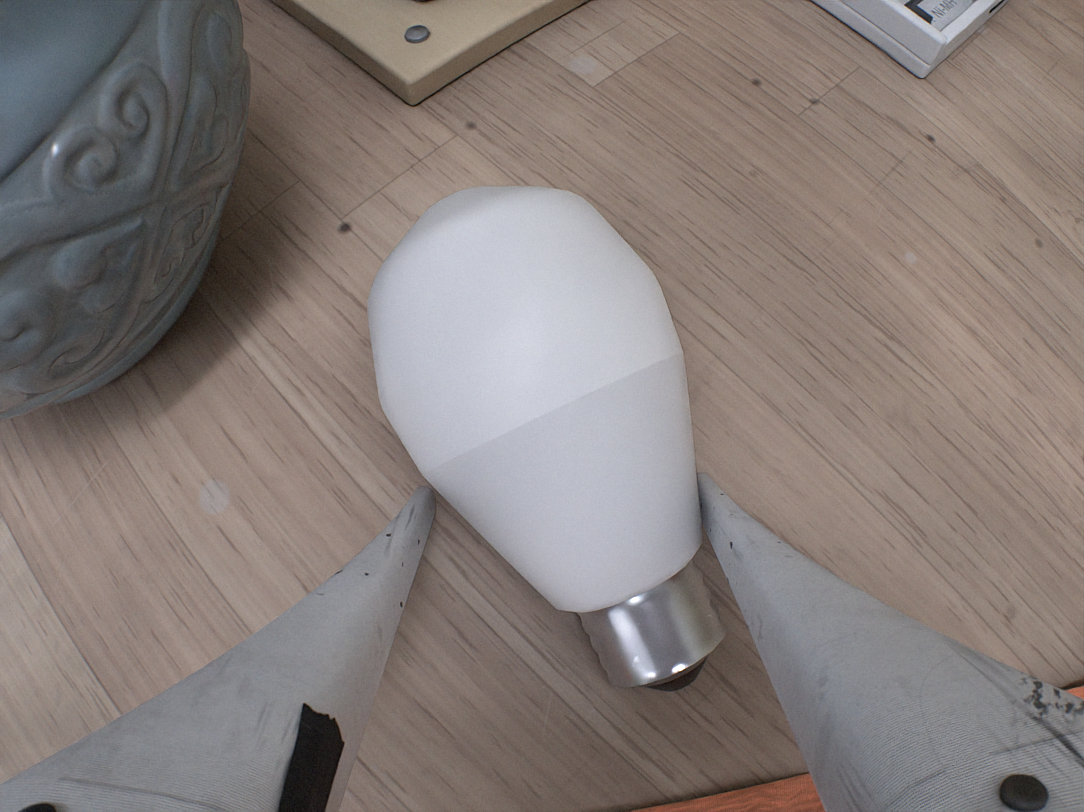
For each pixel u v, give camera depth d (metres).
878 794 0.059
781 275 0.191
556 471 0.122
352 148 0.199
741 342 0.183
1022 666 0.157
